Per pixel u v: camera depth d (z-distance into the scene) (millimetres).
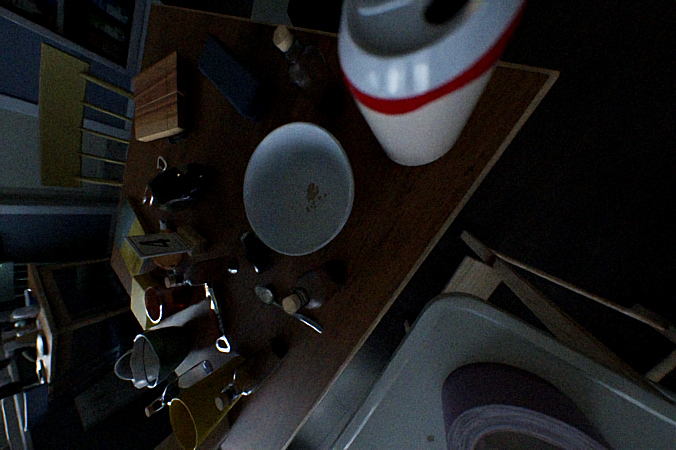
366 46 80
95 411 1490
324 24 376
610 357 234
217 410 271
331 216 235
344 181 220
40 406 1133
